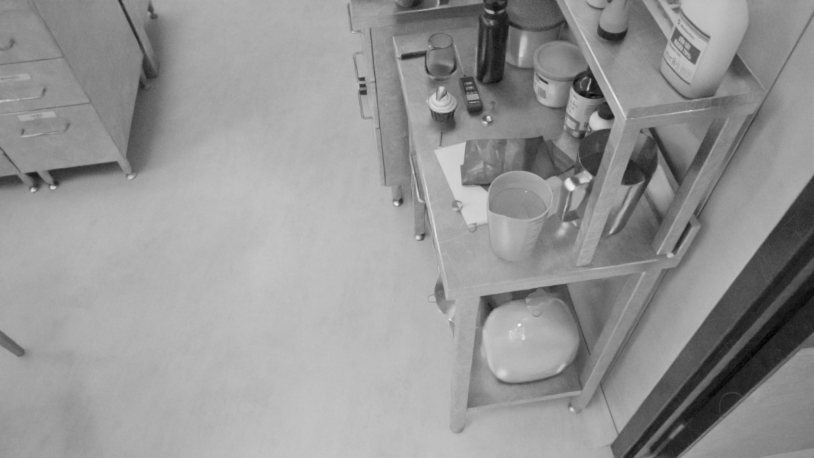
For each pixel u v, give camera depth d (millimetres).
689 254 1235
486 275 1190
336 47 3060
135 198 2519
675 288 1314
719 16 788
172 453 1898
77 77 2124
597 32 986
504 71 1544
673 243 1173
